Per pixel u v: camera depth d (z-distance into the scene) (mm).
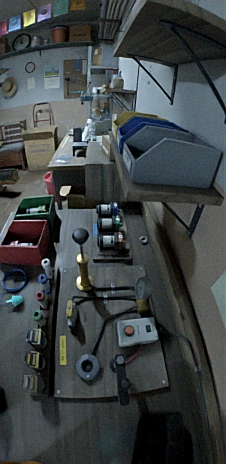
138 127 332
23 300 449
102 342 381
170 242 543
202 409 235
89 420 257
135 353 365
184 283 445
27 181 2595
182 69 343
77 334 390
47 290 455
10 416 227
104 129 1484
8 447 167
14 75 2040
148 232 687
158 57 326
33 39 1553
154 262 587
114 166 722
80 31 1581
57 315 419
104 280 508
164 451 153
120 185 788
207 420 204
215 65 218
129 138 317
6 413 229
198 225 379
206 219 346
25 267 531
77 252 595
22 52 1723
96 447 211
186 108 372
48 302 436
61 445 205
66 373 320
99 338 388
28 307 437
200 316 355
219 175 289
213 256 321
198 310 366
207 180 280
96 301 459
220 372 248
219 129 266
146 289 382
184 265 449
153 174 266
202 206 353
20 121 2578
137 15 123
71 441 216
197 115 330
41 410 257
